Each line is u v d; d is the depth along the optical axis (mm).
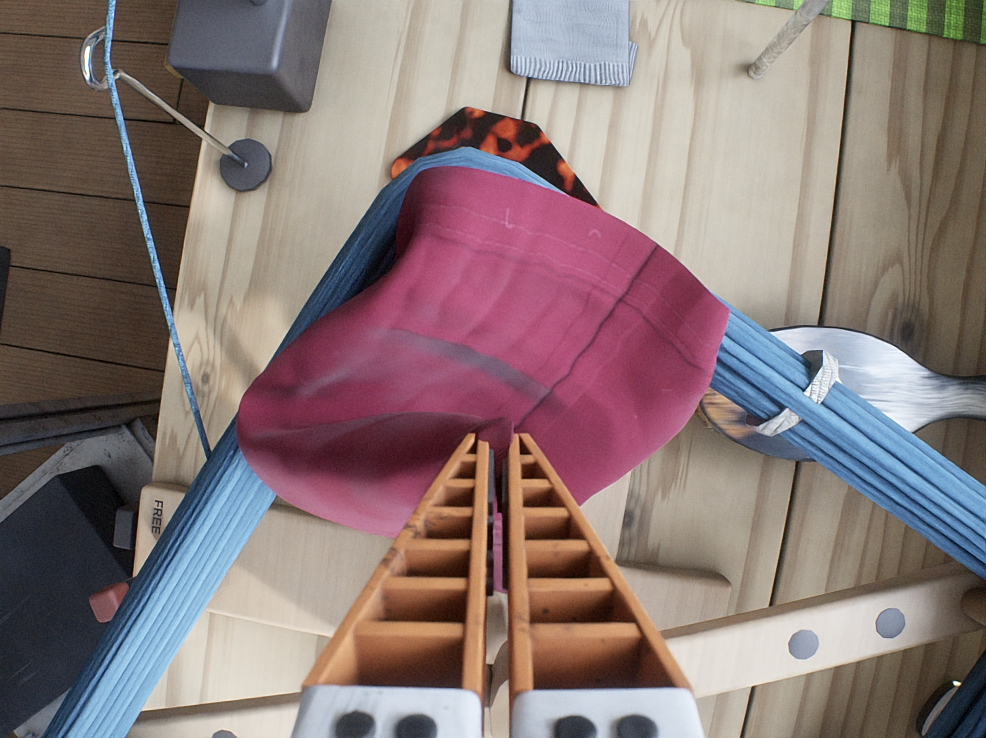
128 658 229
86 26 1104
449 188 191
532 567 107
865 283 360
